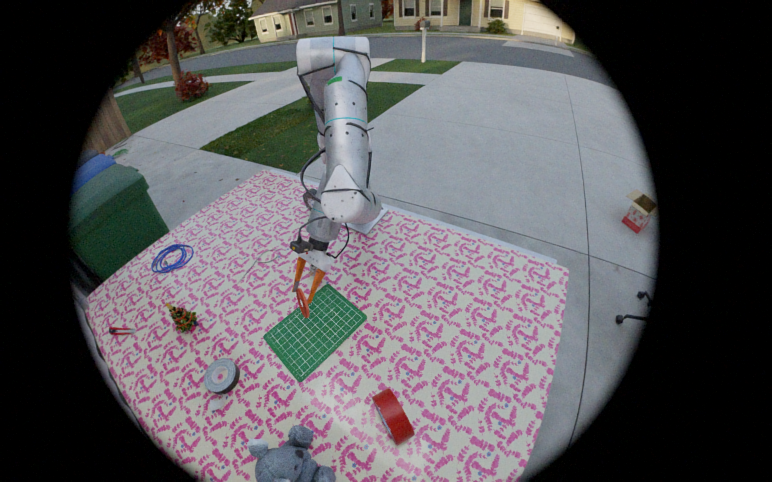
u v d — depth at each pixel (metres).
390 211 1.283
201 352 0.827
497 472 0.526
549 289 0.882
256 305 0.952
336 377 0.745
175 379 0.759
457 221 2.322
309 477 0.526
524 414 0.616
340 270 1.039
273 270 1.070
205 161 3.821
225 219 1.362
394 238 1.143
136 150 4.786
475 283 0.937
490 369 0.716
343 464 0.582
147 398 0.708
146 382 0.749
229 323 0.904
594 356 1.348
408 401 0.680
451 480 0.532
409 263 1.033
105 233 1.325
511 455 0.550
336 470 0.573
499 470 0.529
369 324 0.860
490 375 0.704
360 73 0.590
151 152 4.521
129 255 1.499
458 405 0.658
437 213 2.427
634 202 1.933
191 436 0.633
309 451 0.608
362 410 0.674
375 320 0.868
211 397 0.717
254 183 1.609
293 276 1.038
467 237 1.108
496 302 0.872
